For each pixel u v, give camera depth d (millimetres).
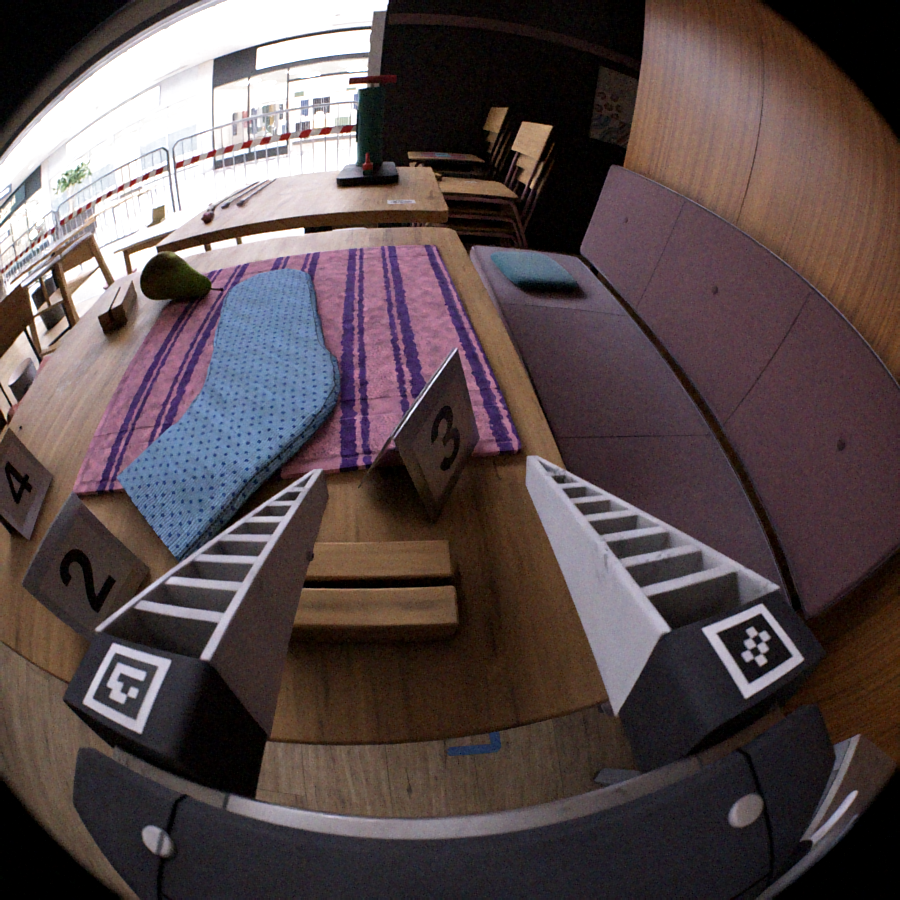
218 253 454
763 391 556
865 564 289
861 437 326
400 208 589
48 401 243
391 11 994
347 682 148
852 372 337
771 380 533
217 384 247
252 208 633
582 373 768
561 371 764
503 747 674
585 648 165
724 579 68
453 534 203
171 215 1581
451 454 207
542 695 150
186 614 63
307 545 118
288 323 300
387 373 276
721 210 635
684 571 80
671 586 67
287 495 125
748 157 462
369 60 1900
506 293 971
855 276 306
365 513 206
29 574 89
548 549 200
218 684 51
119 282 424
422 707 144
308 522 122
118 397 245
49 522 165
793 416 483
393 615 145
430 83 1497
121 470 200
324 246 452
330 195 669
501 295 961
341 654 157
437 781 613
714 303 666
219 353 271
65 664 109
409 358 289
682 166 711
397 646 162
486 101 1619
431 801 578
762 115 332
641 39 1029
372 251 430
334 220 581
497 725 140
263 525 105
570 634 170
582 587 94
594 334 880
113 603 139
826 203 303
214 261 433
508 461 237
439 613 147
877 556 264
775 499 521
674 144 700
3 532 142
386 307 337
